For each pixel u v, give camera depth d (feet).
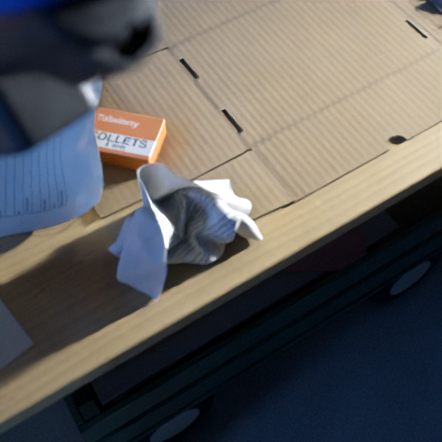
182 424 3.784
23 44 0.611
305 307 3.271
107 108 2.096
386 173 1.944
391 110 2.063
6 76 0.751
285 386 4.139
